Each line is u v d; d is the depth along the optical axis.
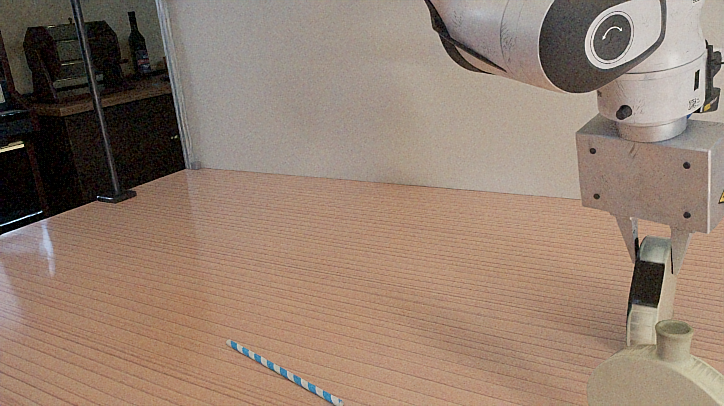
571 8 0.449
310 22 1.333
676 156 0.553
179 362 0.736
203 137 1.604
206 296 0.899
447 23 0.557
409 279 0.893
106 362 0.751
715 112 0.994
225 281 0.943
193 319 0.836
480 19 0.520
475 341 0.722
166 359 0.745
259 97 1.468
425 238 1.036
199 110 1.582
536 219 1.073
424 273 0.908
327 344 0.745
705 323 0.715
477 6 0.524
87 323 0.852
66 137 2.286
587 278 0.847
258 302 0.867
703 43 0.523
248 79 1.468
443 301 0.821
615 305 0.772
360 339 0.749
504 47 0.500
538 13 0.461
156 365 0.734
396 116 1.294
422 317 0.786
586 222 1.040
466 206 1.168
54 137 2.321
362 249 1.015
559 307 0.779
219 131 1.568
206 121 1.581
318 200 1.284
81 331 0.832
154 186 1.504
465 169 1.250
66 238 1.197
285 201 1.297
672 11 0.491
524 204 1.150
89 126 2.339
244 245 1.079
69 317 0.874
